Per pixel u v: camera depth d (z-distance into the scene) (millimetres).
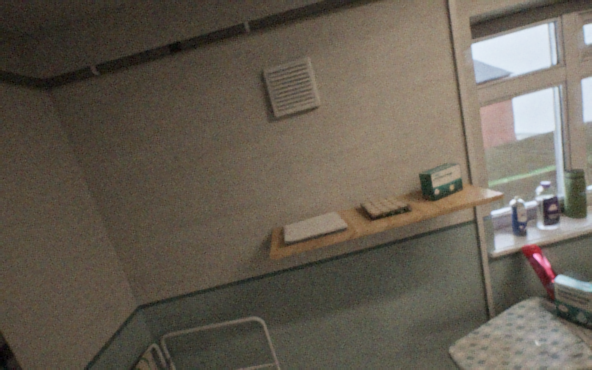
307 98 1029
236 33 967
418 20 1016
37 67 1009
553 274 1063
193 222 1142
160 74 1026
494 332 1000
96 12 962
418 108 1078
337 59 1034
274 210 1142
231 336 1253
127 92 1035
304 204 1140
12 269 750
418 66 1047
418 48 1035
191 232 1150
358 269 1205
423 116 1084
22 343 723
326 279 1210
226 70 1030
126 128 1061
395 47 1032
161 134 1069
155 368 1083
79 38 994
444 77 1058
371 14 1007
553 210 1220
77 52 1003
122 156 1081
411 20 1015
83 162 1081
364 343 1280
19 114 891
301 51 1025
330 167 1113
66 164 1025
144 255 1164
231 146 1086
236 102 1054
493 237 1194
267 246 1172
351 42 1024
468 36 1031
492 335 990
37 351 756
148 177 1100
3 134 822
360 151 1104
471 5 1011
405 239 1184
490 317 1254
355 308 1243
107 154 1078
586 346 852
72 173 1041
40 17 906
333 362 1296
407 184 1136
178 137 1073
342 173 1120
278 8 994
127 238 1147
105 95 1035
